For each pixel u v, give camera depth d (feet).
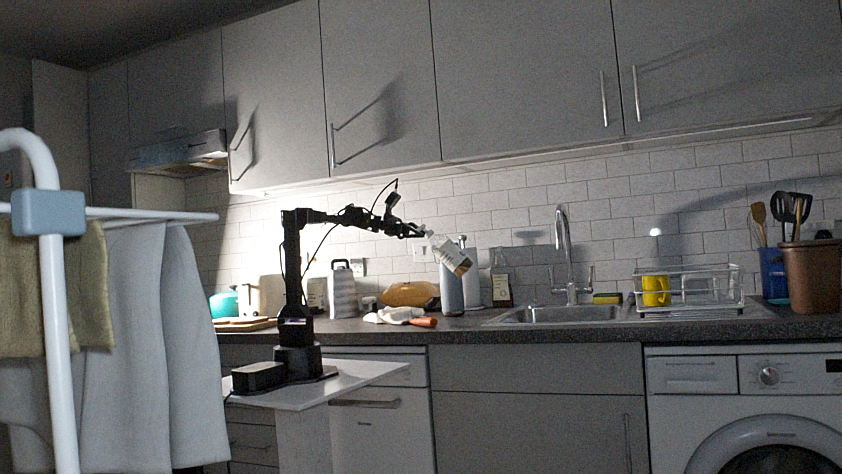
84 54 9.438
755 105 4.790
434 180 7.192
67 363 1.234
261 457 6.012
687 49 5.016
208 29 8.829
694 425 4.295
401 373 5.247
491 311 6.277
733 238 5.792
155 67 7.810
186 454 1.956
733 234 5.792
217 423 1.982
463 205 7.032
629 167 6.224
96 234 1.579
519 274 6.742
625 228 6.244
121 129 8.102
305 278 8.012
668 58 5.084
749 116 4.811
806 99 4.624
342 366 4.893
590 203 6.400
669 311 5.103
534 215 6.666
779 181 5.610
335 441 5.565
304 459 4.351
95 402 1.941
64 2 7.546
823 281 4.081
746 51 4.814
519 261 6.742
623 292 6.253
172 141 7.494
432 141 6.057
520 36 5.657
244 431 6.107
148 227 1.946
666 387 4.370
